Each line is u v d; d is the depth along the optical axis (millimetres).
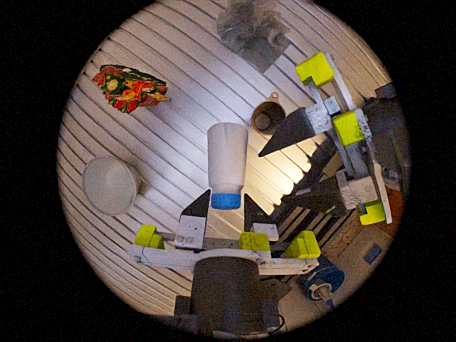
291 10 357
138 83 254
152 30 356
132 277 451
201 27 362
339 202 126
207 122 391
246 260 110
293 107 395
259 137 404
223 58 370
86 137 380
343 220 416
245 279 99
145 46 365
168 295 467
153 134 389
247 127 399
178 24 350
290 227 401
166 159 412
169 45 358
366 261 1237
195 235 125
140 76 244
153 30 351
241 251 112
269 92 387
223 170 185
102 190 373
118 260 439
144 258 116
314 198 140
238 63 373
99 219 418
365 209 136
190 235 125
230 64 373
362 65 392
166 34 353
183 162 403
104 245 434
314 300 1144
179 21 349
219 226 435
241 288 93
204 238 129
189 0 340
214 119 402
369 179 116
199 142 398
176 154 399
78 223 416
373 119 102
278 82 384
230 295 88
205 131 406
